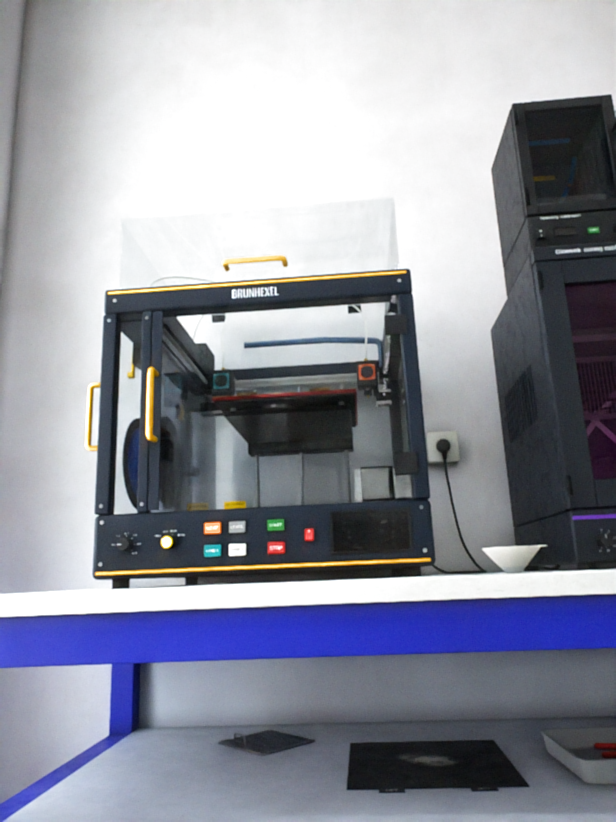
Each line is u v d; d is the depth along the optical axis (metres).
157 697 1.639
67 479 1.840
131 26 2.225
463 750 1.297
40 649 0.960
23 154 2.129
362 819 0.958
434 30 2.121
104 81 2.176
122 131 2.120
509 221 1.447
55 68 2.206
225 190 2.034
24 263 2.026
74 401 1.898
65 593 0.964
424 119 2.041
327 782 1.135
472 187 1.968
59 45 2.229
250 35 2.175
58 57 2.216
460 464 1.762
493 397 1.801
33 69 2.212
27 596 0.968
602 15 2.083
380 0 2.168
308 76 2.116
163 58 2.180
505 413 1.563
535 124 1.430
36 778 1.650
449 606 0.930
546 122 1.425
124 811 1.034
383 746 1.351
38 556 1.791
